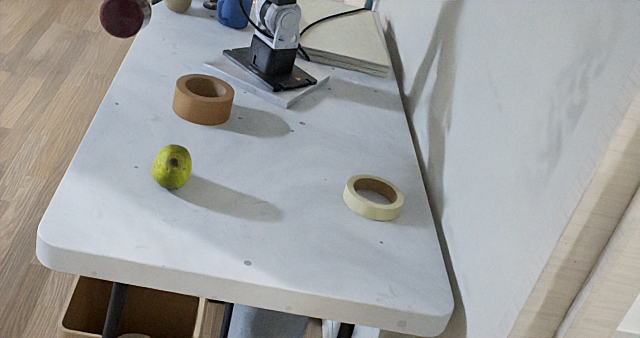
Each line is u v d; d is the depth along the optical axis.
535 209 0.927
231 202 1.159
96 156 1.174
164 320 1.693
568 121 0.887
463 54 1.345
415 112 1.594
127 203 1.091
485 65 1.218
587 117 0.843
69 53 3.076
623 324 1.037
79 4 3.535
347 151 1.394
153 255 1.007
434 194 1.347
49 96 2.741
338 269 1.082
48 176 2.325
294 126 1.427
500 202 1.041
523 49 1.071
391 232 1.199
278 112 1.460
